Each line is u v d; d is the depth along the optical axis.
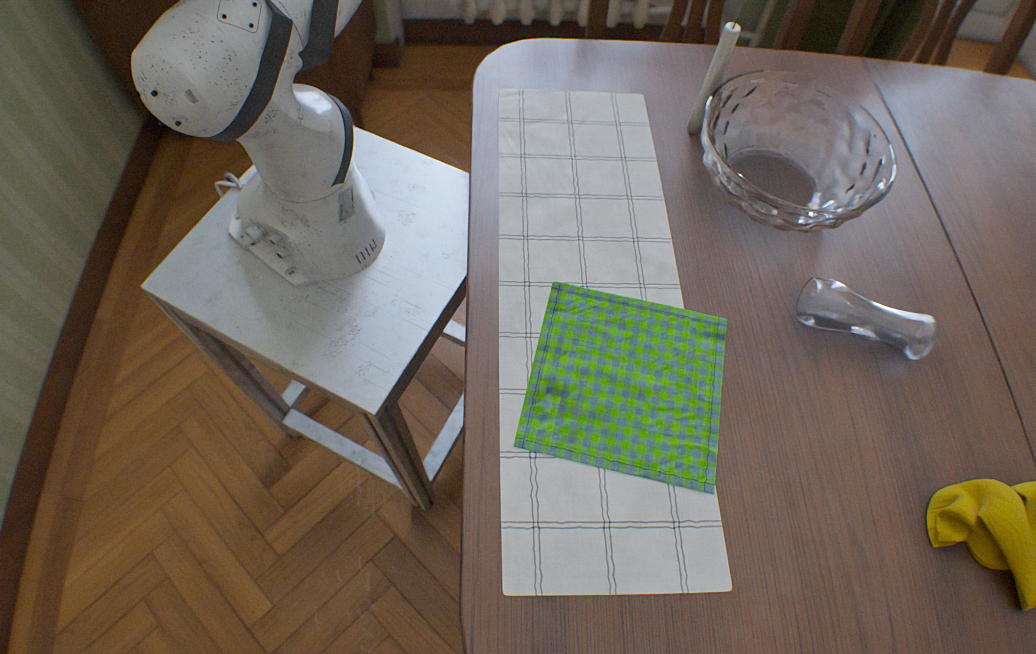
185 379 1.399
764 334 0.656
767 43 1.890
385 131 1.814
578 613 0.514
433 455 1.193
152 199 1.663
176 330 1.462
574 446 0.585
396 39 1.910
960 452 0.594
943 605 0.519
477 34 2.003
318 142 0.598
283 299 0.759
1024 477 0.581
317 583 1.194
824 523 0.557
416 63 1.973
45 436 1.272
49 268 1.306
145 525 1.230
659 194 0.748
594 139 0.791
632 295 0.674
